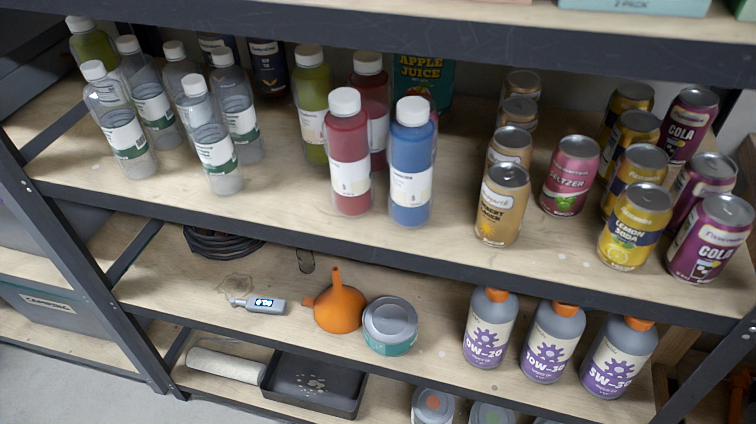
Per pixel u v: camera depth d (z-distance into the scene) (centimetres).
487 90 103.9
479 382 99.6
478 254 73.5
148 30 114.4
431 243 75.3
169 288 118.3
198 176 87.9
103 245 128.6
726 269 70.3
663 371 132.7
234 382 146.0
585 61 47.3
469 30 48.3
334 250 79.3
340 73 111.0
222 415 151.6
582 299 70.9
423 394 129.0
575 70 48.1
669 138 82.1
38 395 158.3
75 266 112.6
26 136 97.8
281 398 138.5
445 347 105.2
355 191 75.6
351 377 145.5
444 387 101.4
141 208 86.3
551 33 46.3
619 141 75.6
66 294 122.2
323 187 84.9
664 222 62.8
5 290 146.1
